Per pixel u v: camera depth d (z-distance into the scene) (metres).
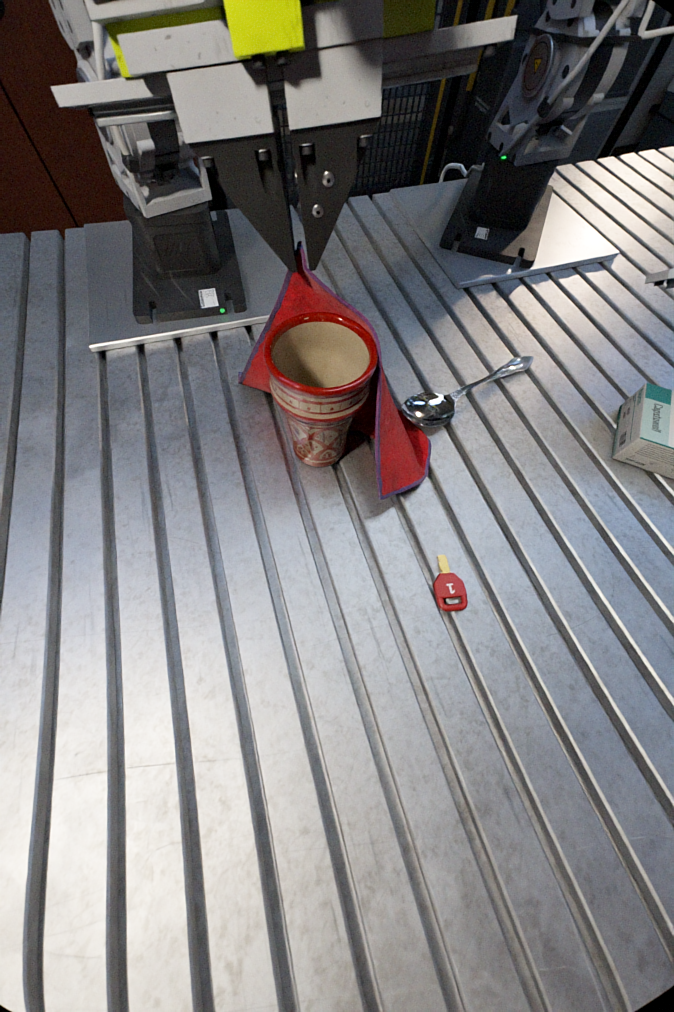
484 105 1.403
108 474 0.349
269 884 0.223
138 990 0.196
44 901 0.219
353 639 0.276
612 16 0.344
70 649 0.268
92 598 0.284
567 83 0.380
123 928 0.214
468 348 0.426
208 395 0.382
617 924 0.212
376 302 0.473
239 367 0.402
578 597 0.295
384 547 0.311
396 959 0.203
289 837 0.223
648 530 0.331
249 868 0.217
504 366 0.408
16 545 0.302
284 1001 0.204
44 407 0.369
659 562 0.311
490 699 0.261
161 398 0.379
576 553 0.313
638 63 1.920
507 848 0.225
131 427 0.361
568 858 0.224
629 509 0.343
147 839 0.222
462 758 0.244
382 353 0.418
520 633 0.281
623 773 0.244
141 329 0.413
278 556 0.304
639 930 0.212
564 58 0.379
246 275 0.464
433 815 0.230
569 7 0.357
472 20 1.582
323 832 0.225
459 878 0.218
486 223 0.514
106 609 0.282
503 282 0.487
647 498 0.340
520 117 0.430
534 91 0.405
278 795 0.232
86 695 0.255
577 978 0.202
